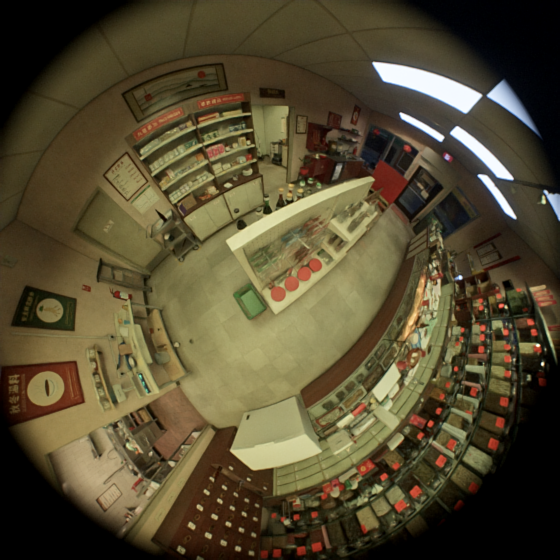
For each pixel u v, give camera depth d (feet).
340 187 2.030
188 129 1.887
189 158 3.406
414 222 6.597
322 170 7.639
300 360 4.826
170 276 6.735
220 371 4.731
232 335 5.429
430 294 2.277
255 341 5.295
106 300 2.602
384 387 1.537
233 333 5.464
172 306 6.024
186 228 6.594
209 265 6.798
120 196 2.136
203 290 6.294
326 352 4.840
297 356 4.914
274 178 9.657
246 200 6.799
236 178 5.547
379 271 6.032
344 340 4.942
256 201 7.426
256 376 4.633
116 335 2.399
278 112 5.378
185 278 6.611
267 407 3.739
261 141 9.950
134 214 3.360
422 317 2.072
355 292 5.754
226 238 7.375
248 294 5.921
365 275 6.031
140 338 3.042
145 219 4.096
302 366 4.701
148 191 3.206
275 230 1.932
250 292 5.950
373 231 7.141
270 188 9.016
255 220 7.737
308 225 2.298
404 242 6.721
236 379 4.574
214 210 6.055
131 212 3.144
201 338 5.377
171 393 3.826
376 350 3.083
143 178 2.537
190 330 5.525
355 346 4.405
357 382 2.711
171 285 6.506
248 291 5.942
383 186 4.449
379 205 4.848
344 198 2.467
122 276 4.118
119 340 2.415
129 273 5.094
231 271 6.585
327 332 5.201
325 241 3.862
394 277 5.772
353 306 5.506
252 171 5.972
